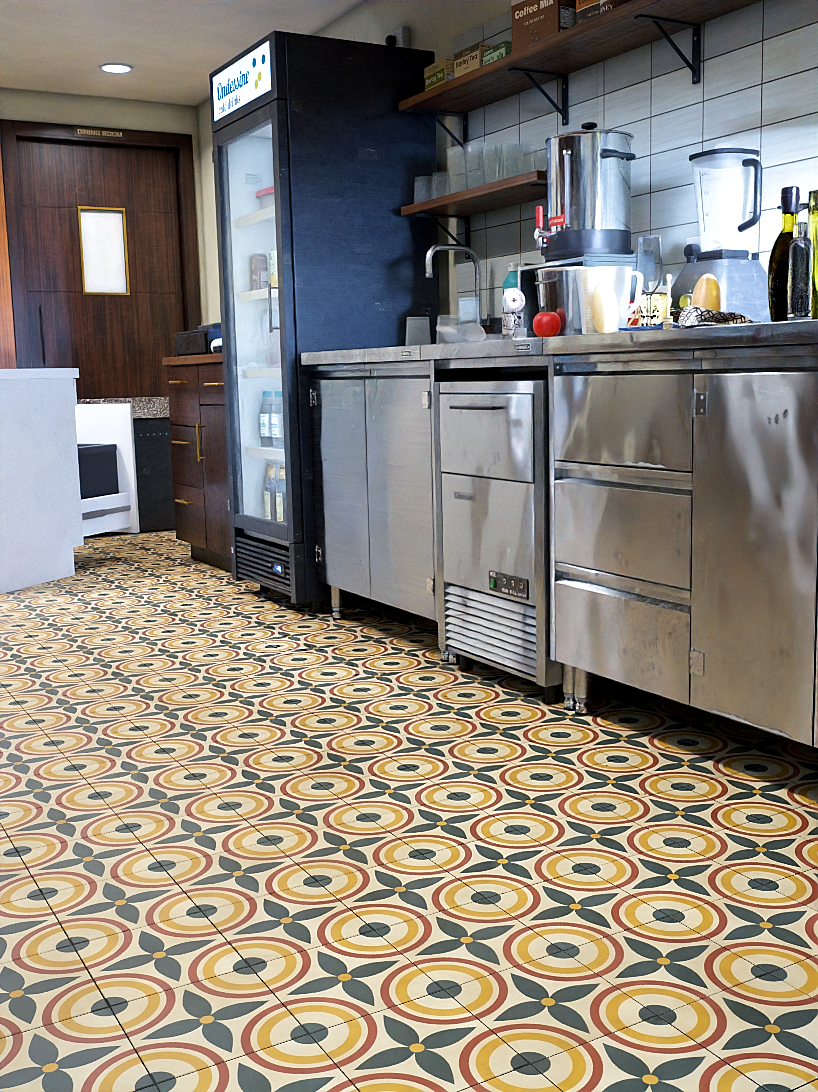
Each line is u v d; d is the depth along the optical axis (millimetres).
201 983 1599
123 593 4534
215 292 6160
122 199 6047
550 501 2750
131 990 1585
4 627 3960
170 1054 1433
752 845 2013
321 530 3879
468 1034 1460
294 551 3948
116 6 4471
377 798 2280
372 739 2648
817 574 2079
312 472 3948
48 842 2101
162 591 4556
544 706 2875
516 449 2828
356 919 1776
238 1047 1444
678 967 1611
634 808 2195
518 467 2828
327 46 3801
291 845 2061
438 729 2711
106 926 1773
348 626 3842
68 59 5191
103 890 1898
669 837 2056
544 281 2761
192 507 5098
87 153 5934
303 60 3766
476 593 3075
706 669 2342
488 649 3034
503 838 2070
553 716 2790
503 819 2158
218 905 1835
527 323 3242
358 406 3564
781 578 2148
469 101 3763
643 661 2509
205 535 4983
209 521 4923
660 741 2584
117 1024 1503
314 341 3897
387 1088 1354
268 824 2160
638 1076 1365
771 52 2786
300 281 3848
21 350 5829
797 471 2092
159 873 1959
